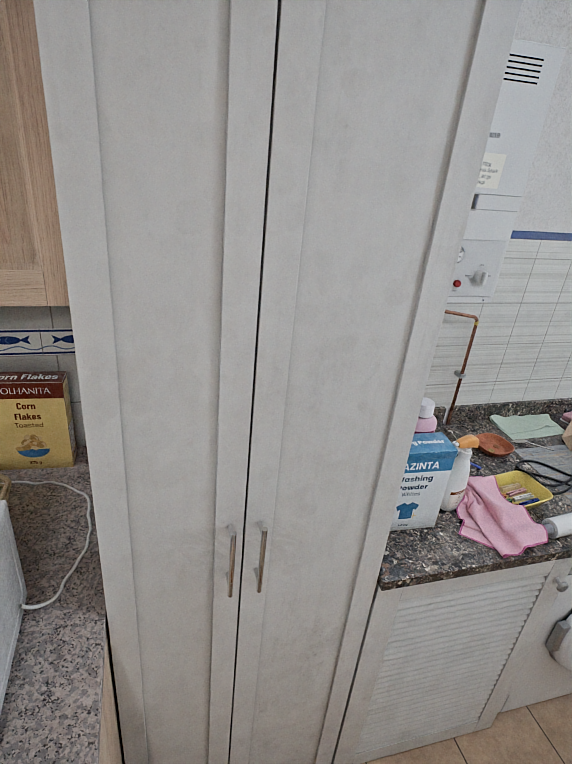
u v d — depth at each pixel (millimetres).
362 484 986
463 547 1231
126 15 543
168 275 689
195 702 1186
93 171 598
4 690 806
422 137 692
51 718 796
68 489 1280
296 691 1281
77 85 555
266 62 592
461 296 1285
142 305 699
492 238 1230
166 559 941
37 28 523
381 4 602
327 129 654
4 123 783
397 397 893
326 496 975
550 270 1609
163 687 1125
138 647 1027
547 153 1415
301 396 846
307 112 630
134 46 558
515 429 1775
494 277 1283
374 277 775
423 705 1495
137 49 560
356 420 903
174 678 1121
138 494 852
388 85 648
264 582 1035
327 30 600
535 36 1255
